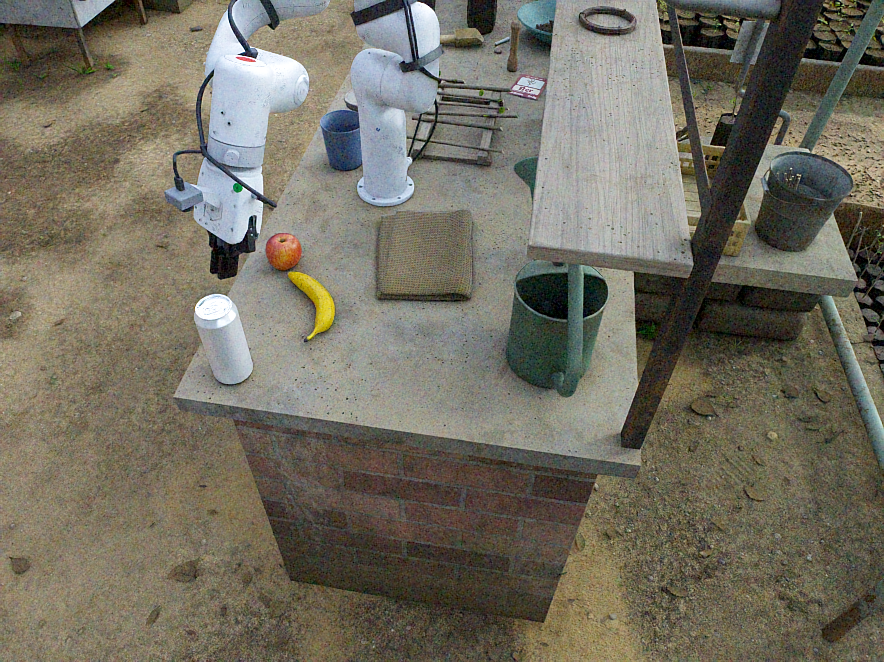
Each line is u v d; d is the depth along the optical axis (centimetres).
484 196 151.5
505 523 133.4
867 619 169.4
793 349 231.7
